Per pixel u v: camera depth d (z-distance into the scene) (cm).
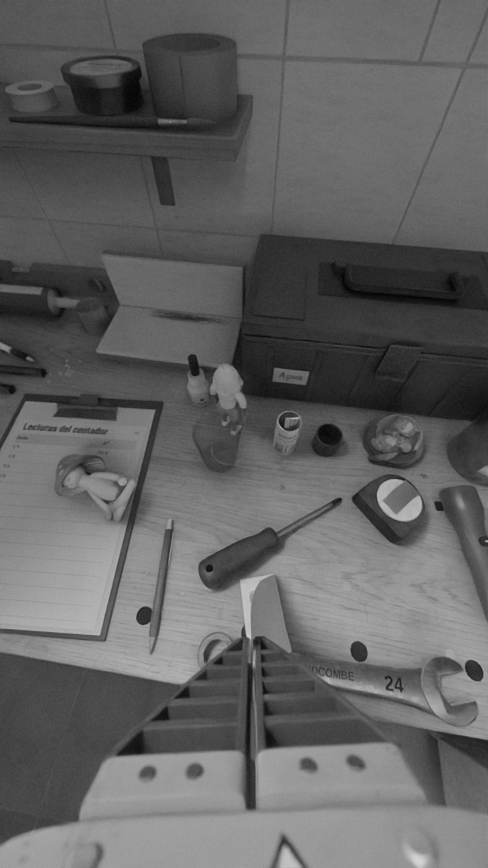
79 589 36.3
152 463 44.9
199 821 6.7
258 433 47.4
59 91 38.8
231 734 9.8
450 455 44.8
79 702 98.7
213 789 7.7
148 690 100.2
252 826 6.6
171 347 53.7
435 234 49.0
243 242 54.2
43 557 38.0
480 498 42.4
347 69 35.7
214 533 40.0
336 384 45.3
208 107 32.4
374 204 46.7
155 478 43.7
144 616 35.3
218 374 36.5
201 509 41.5
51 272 59.6
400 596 36.4
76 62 34.8
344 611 35.7
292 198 47.5
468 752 77.7
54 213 54.4
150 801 7.6
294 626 34.9
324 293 40.5
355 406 49.2
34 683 101.0
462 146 39.9
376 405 48.2
